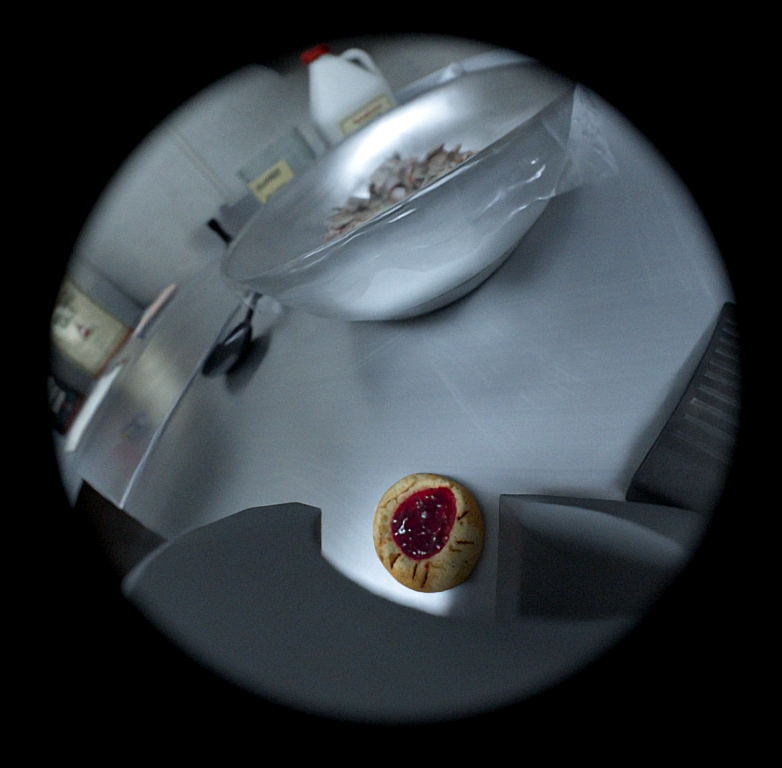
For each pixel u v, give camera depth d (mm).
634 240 185
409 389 210
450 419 181
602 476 126
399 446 188
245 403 309
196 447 312
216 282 713
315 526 56
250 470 245
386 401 214
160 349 643
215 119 563
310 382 273
